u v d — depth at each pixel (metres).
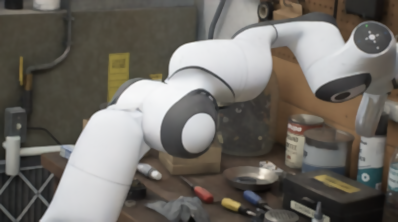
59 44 3.325
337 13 2.947
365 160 2.739
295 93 3.150
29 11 3.277
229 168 2.864
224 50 1.793
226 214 2.619
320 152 2.798
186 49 1.779
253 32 1.892
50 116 3.373
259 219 2.534
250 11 3.359
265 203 2.658
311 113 3.091
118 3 3.415
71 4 3.287
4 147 3.299
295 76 3.142
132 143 1.702
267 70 1.841
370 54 1.926
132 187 2.681
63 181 1.713
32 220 3.412
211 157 2.906
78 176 1.691
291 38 1.993
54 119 3.383
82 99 3.417
